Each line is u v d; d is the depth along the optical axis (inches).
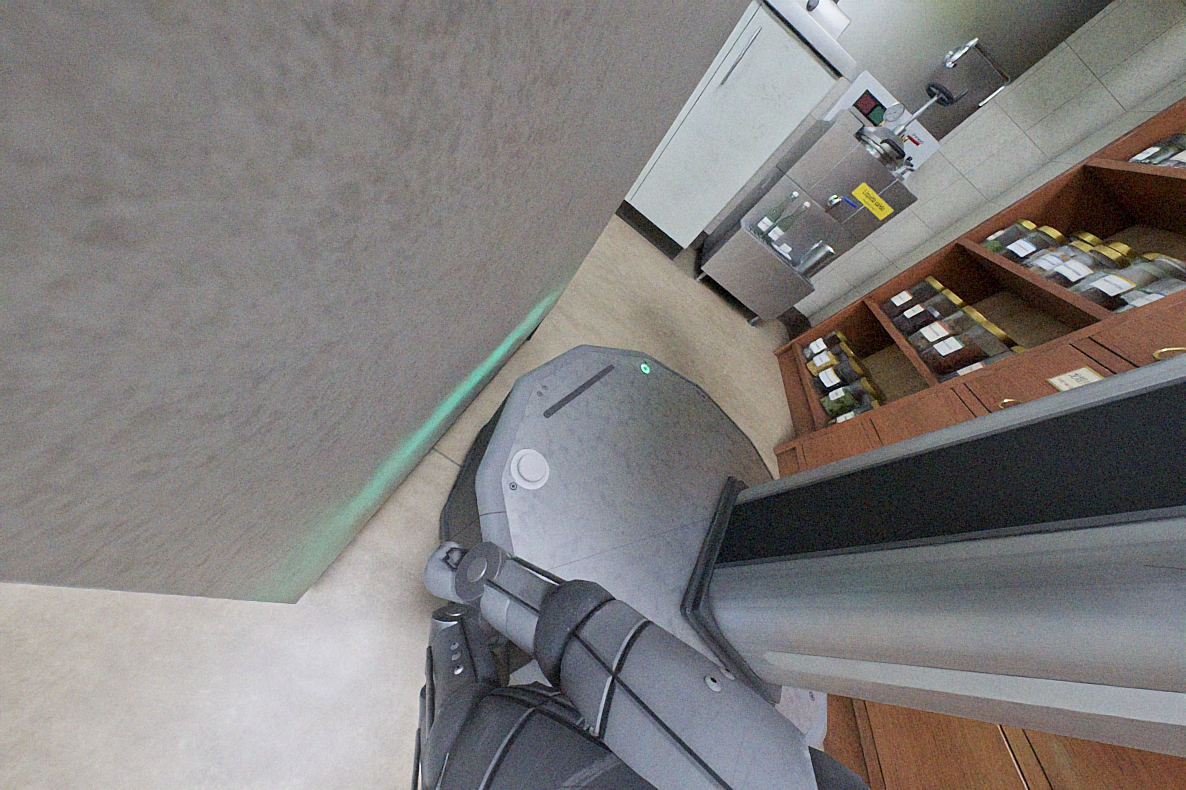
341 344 3.92
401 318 4.87
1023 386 27.39
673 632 13.04
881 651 9.29
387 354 5.25
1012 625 7.33
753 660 12.76
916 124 56.89
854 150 52.97
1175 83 47.83
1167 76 48.10
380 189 2.90
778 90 46.88
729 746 1.98
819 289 82.05
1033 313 44.53
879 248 72.67
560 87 4.59
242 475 3.87
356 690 14.67
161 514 3.11
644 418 19.60
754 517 15.97
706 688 2.30
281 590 9.16
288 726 13.24
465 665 3.50
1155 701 6.25
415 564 18.29
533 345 33.17
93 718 11.34
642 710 2.23
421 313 5.39
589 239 20.86
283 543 6.73
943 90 47.79
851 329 60.84
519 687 2.87
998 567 7.82
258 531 5.28
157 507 3.00
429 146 3.09
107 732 11.32
